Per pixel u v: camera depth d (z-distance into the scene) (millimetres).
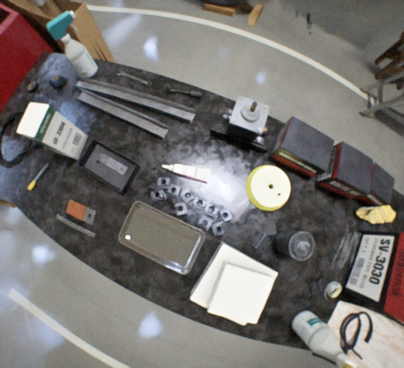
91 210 602
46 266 1479
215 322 540
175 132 650
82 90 666
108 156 622
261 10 1907
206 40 1882
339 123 1692
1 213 1571
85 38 841
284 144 528
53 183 626
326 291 534
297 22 1976
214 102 669
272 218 596
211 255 579
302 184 614
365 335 504
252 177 593
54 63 737
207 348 1349
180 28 1929
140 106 665
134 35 1927
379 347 497
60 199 615
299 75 1793
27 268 1468
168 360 1323
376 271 428
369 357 492
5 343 1338
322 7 2060
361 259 517
